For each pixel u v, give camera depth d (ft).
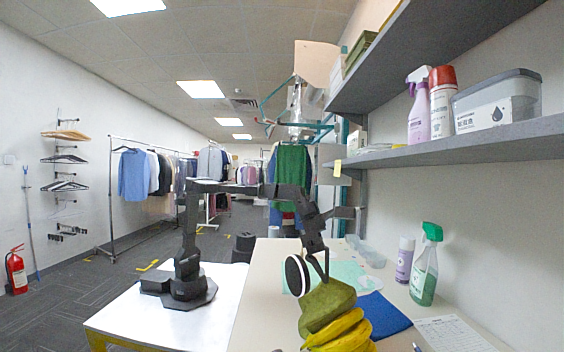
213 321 1.536
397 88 2.206
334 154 3.467
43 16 2.967
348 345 0.867
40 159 4.354
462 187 1.474
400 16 1.096
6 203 3.417
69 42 4.144
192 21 4.234
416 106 1.424
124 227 8.595
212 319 1.561
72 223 5.668
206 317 1.577
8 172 3.480
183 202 11.649
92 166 6.643
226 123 14.912
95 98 6.459
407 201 2.269
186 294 1.738
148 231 10.282
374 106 2.906
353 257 2.580
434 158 1.182
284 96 9.394
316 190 6.234
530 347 0.702
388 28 1.239
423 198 1.984
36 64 3.878
